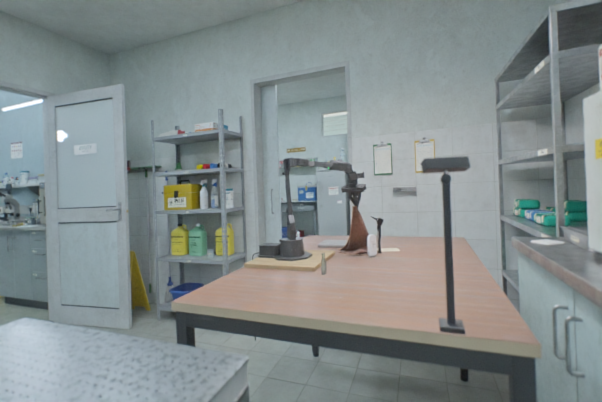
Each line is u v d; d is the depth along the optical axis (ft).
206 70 12.021
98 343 2.919
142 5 10.385
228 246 10.972
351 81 9.995
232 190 11.061
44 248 12.622
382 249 6.256
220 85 11.796
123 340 2.954
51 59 11.666
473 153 8.751
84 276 11.084
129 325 10.542
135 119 13.373
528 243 4.265
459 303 3.360
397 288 3.931
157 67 12.906
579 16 4.978
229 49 11.638
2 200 14.725
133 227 13.444
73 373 2.441
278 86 19.393
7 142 16.724
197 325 3.761
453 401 6.382
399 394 6.676
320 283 4.290
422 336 2.785
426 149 9.152
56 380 2.358
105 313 10.791
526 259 4.397
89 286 11.027
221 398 2.199
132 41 12.781
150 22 11.437
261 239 11.417
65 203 11.933
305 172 23.088
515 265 8.412
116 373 2.411
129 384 2.270
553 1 8.077
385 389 6.859
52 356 2.721
